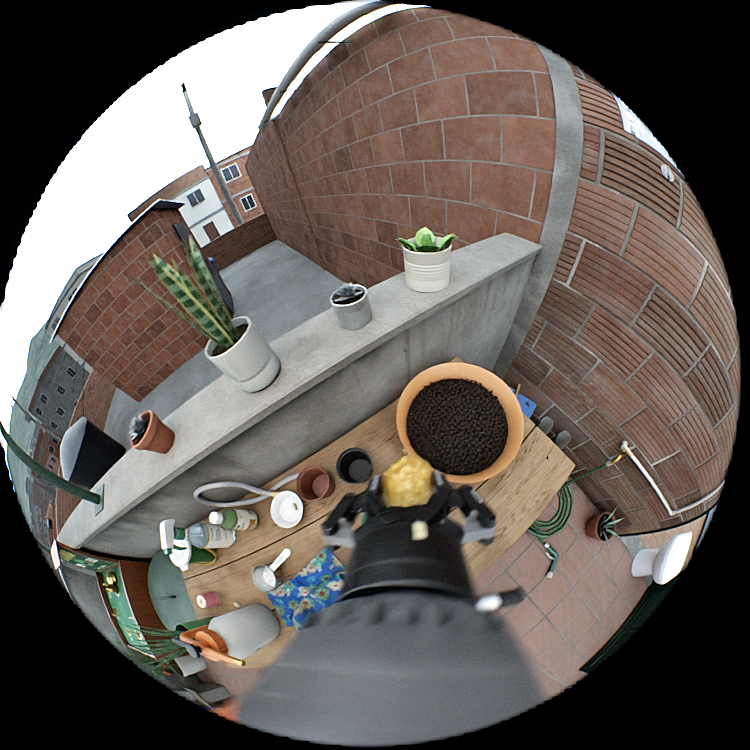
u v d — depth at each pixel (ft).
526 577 2.420
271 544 1.585
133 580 1.127
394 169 3.167
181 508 1.522
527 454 1.617
